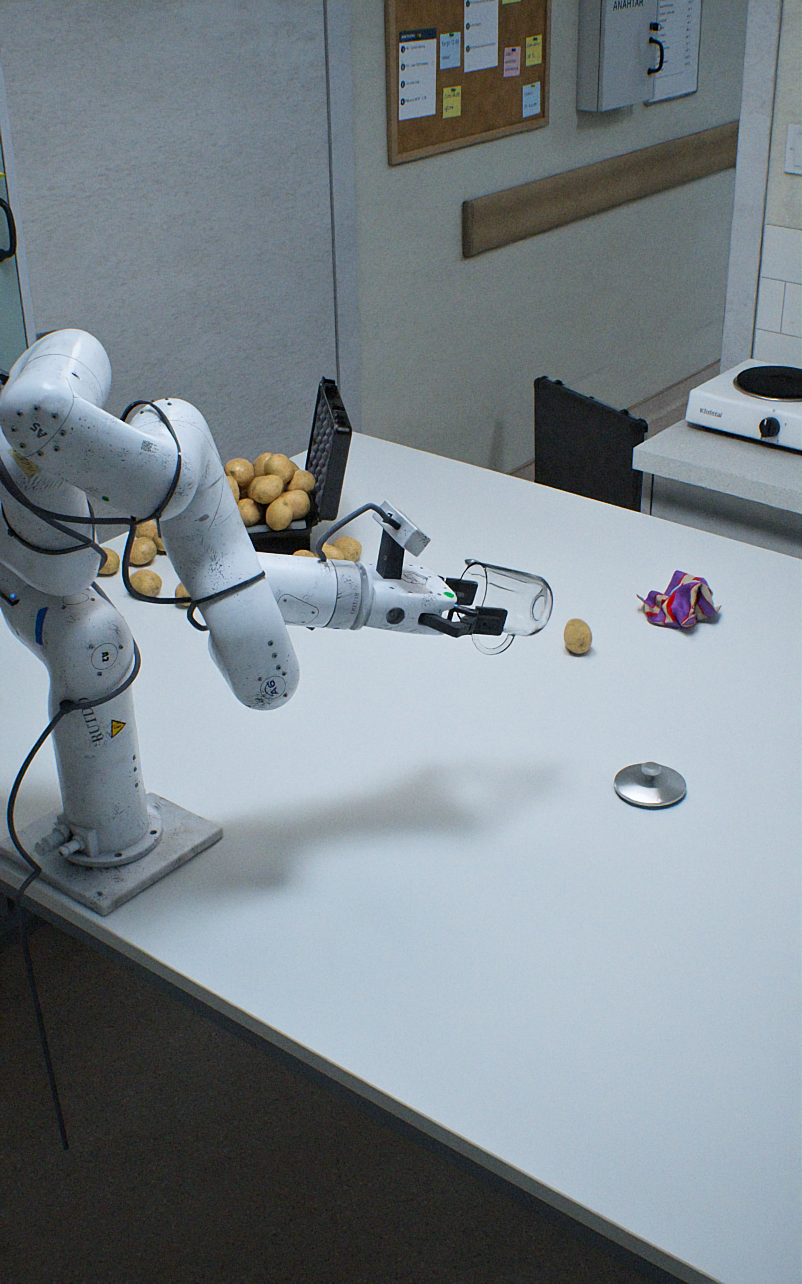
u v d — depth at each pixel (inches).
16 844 63.71
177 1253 86.44
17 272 93.59
